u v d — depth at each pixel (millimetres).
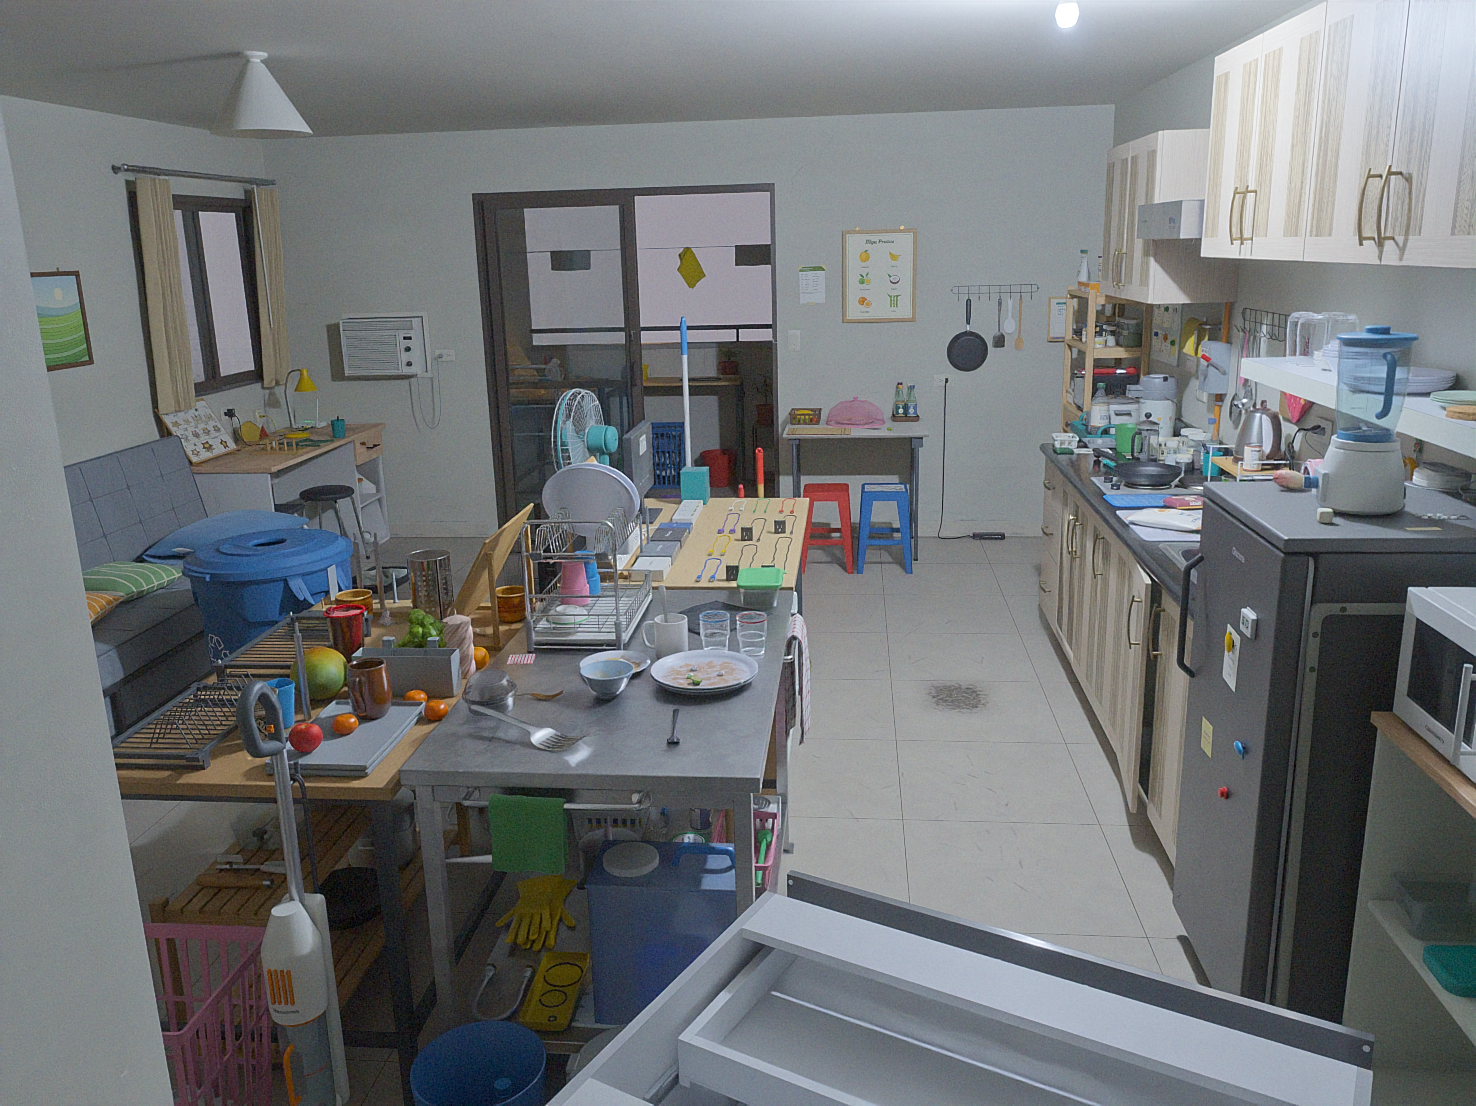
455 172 6843
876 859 3401
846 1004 1640
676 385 8401
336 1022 2193
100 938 1041
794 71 4803
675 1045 1522
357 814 2890
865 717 4416
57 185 5151
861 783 3880
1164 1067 1356
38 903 962
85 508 4980
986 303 6703
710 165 6676
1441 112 2192
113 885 1059
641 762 2231
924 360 6822
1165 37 4231
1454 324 2765
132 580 4604
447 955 2350
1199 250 4310
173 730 2549
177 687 4604
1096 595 4103
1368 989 2341
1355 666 2253
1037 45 4326
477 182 6844
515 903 3226
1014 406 6833
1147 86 5636
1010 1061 1517
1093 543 4154
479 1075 2298
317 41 3823
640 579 3435
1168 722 3164
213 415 6244
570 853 3168
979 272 6664
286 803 2063
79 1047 1013
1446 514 2349
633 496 2974
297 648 2538
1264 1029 1450
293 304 7150
